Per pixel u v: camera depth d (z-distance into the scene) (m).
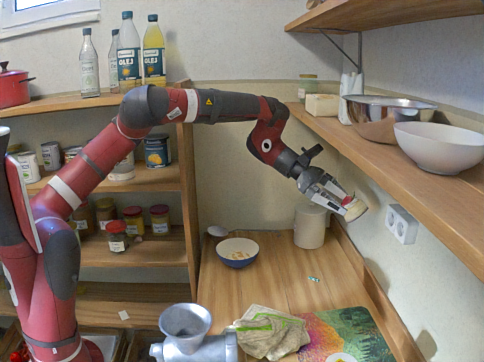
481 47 0.474
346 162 1.285
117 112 1.267
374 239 1.029
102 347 0.789
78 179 0.803
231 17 1.159
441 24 0.584
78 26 1.130
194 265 1.212
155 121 0.783
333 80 1.260
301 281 1.122
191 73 1.230
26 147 1.292
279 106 0.940
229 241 1.278
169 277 1.556
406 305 0.798
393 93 0.855
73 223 1.211
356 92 0.781
